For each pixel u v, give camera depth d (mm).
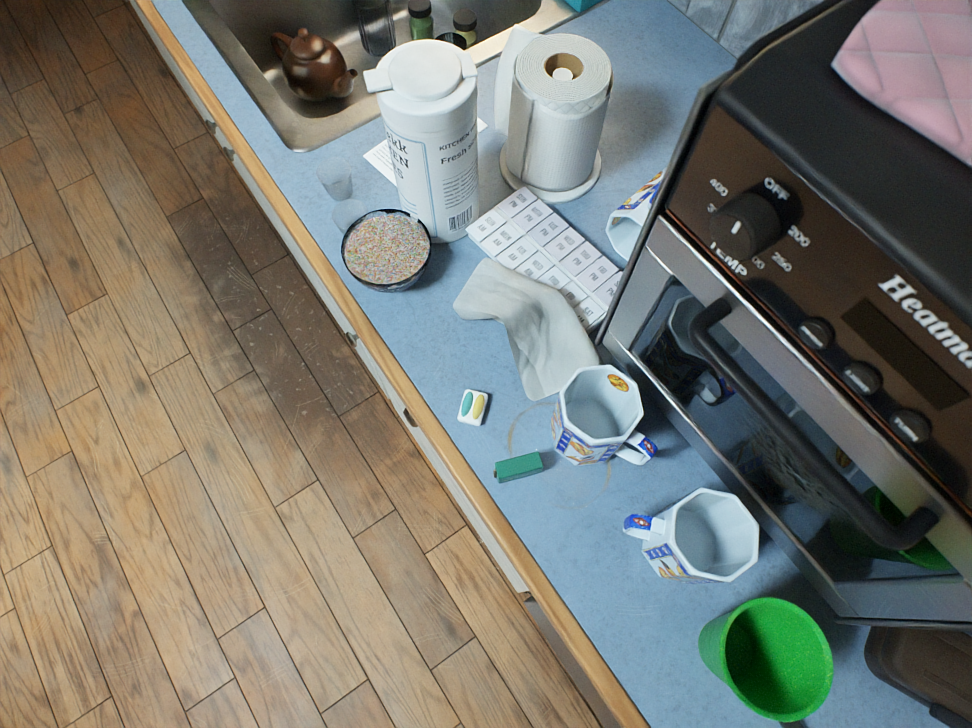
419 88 507
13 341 1653
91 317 1681
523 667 1336
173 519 1464
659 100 777
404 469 1511
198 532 1452
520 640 1357
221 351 1639
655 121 763
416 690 1319
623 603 542
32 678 1327
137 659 1343
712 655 466
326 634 1364
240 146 749
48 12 2173
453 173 584
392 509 1472
